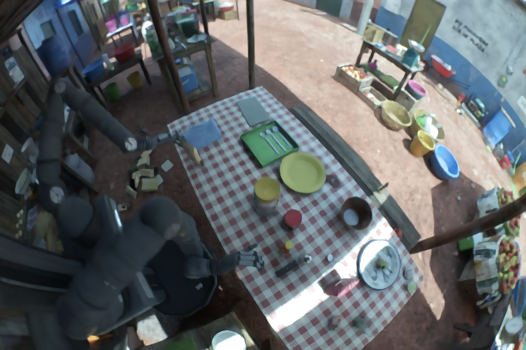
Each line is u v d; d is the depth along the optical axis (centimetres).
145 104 229.4
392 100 225.6
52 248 64.9
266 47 310.6
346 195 84.2
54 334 36.0
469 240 115.0
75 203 41.2
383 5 321.3
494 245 78.5
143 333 101.6
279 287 65.3
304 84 246.7
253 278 67.0
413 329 98.3
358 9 397.1
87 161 171.4
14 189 72.7
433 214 152.3
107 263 26.0
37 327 32.6
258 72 260.6
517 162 167.6
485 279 73.0
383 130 208.0
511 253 58.2
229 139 99.5
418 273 63.7
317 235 75.3
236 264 56.6
